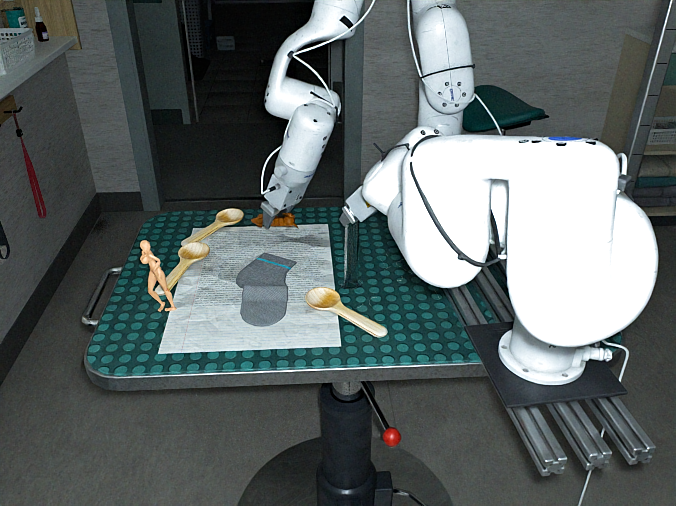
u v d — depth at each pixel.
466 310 1.035
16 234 2.219
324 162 3.697
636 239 0.544
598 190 0.468
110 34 2.703
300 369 0.960
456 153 0.527
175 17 3.917
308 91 1.105
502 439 1.860
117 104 2.865
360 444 1.385
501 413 1.951
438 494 1.676
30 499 1.682
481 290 1.117
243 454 1.813
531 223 0.489
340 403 1.333
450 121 1.276
